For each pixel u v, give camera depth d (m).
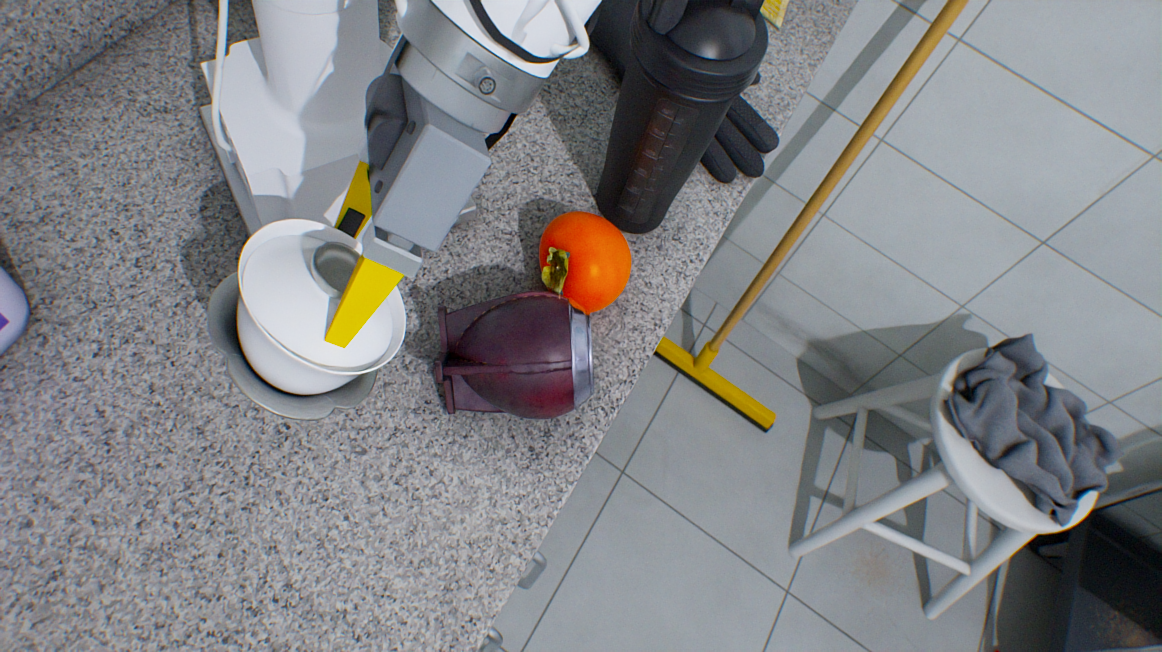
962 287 1.298
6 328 0.486
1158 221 1.034
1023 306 1.253
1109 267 1.120
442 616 0.476
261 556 0.472
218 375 0.520
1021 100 1.025
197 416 0.504
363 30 0.467
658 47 0.467
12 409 0.485
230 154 0.558
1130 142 0.984
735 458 1.551
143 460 0.485
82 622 0.438
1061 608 1.366
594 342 0.586
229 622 0.452
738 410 1.586
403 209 0.340
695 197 0.672
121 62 0.625
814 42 0.802
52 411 0.489
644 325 0.602
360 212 0.440
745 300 1.388
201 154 0.598
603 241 0.549
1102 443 1.145
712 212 0.668
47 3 0.560
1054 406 1.130
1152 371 1.200
